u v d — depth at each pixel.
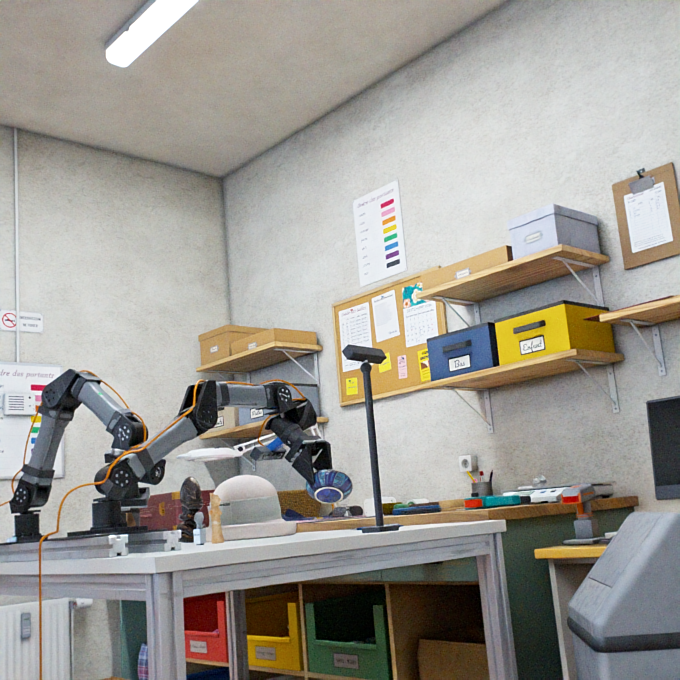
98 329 4.281
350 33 3.619
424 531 1.900
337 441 4.084
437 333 3.630
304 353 4.263
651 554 1.659
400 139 3.906
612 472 2.986
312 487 2.117
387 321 3.863
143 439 2.077
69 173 4.352
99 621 3.981
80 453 4.086
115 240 4.449
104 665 3.956
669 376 2.854
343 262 4.144
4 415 3.870
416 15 3.529
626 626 1.638
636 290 2.967
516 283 3.242
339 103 4.222
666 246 2.884
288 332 4.103
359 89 4.100
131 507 2.076
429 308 3.675
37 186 4.220
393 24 3.580
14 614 3.637
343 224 4.164
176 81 3.889
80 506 4.032
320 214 4.303
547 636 2.418
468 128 3.601
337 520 2.996
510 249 3.065
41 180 4.241
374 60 3.850
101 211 4.430
